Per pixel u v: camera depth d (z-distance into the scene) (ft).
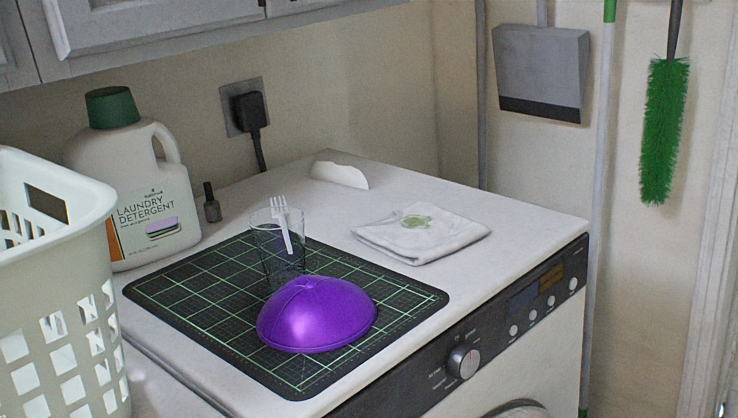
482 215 4.044
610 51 5.022
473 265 3.515
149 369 2.896
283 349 2.928
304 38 5.338
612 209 5.766
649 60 5.063
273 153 5.413
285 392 2.687
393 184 4.566
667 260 5.589
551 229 3.823
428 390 3.132
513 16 5.721
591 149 5.687
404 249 3.599
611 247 5.917
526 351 3.773
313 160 5.088
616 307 6.122
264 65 5.135
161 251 3.779
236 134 5.089
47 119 4.113
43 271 2.075
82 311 3.358
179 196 3.755
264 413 2.599
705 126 4.961
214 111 4.928
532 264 3.548
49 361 2.203
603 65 5.074
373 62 5.942
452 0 6.091
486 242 3.733
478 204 4.189
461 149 6.692
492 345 3.453
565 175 5.964
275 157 5.438
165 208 3.715
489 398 3.605
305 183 4.685
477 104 6.038
